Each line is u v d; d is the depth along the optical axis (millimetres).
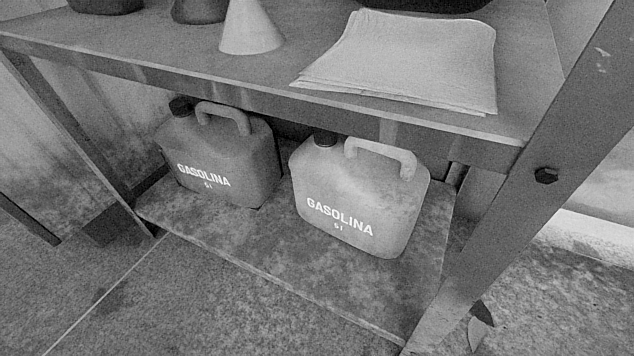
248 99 243
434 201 646
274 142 637
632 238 690
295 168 502
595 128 139
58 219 621
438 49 251
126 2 401
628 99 127
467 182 677
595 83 128
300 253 564
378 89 208
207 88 258
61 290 655
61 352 561
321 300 497
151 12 415
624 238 691
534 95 201
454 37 255
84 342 573
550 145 154
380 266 537
